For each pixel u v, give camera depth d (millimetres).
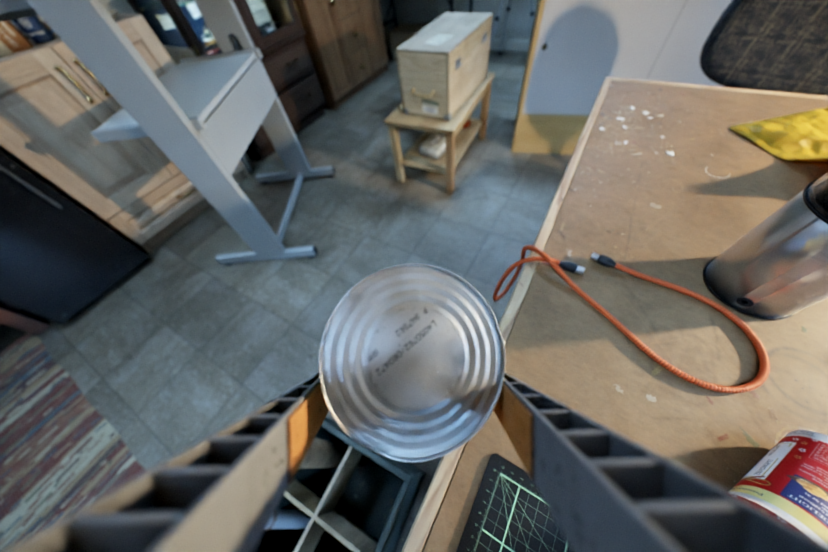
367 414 103
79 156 1287
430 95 1325
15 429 1145
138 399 1165
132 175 1469
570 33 1326
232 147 1137
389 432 104
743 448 280
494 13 2698
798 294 307
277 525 609
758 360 324
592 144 590
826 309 348
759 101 613
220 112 1085
